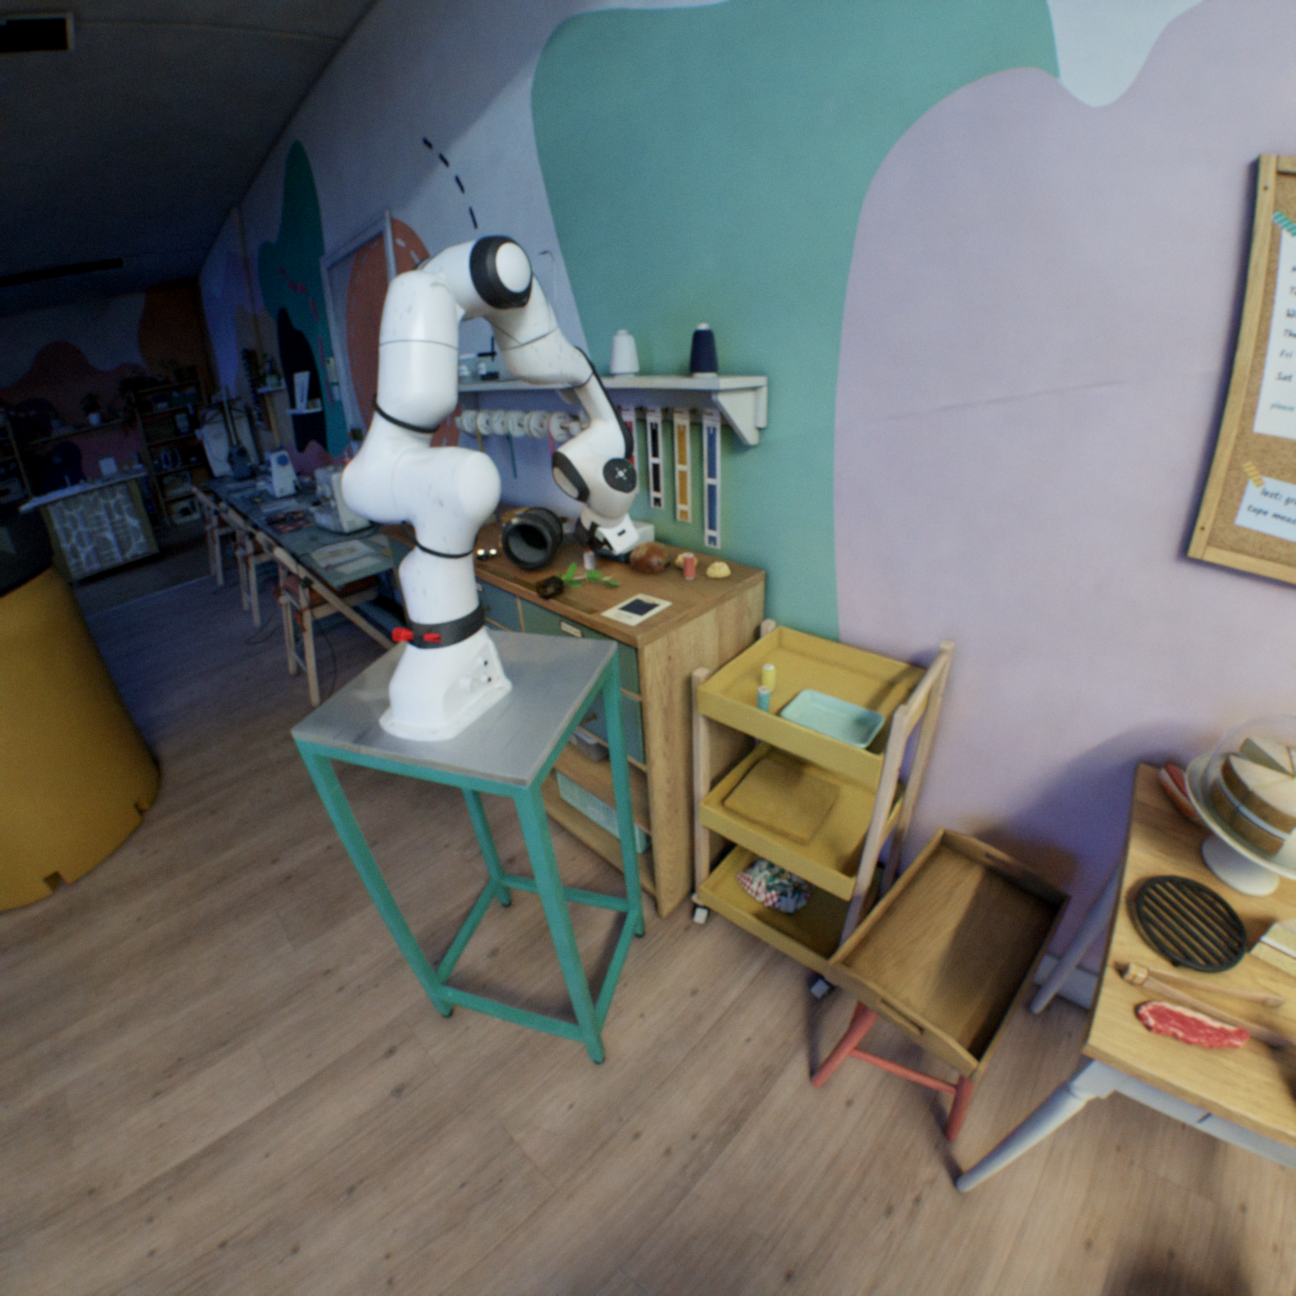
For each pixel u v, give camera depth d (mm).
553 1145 941
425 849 1684
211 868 1547
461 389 1687
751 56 883
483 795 1913
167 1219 670
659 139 1091
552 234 1413
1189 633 779
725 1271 727
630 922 1313
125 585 4141
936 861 1059
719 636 1263
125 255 3733
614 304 1364
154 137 2046
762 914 1356
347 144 2004
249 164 2775
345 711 836
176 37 1357
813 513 1209
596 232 1312
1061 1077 969
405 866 1618
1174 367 673
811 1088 1037
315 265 2635
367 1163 869
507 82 1299
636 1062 1109
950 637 1091
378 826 1767
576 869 1621
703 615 1192
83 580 4382
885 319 950
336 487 2238
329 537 2338
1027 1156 838
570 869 1621
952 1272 677
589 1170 899
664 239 1191
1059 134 642
